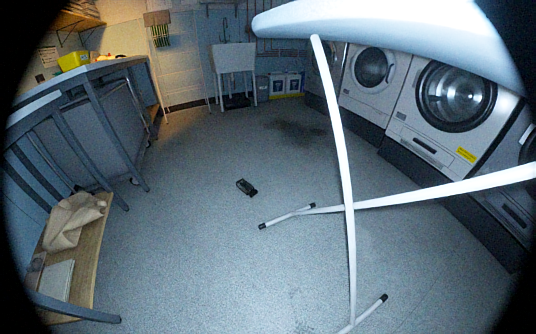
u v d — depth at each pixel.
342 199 1.048
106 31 1.194
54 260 0.457
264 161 1.334
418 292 0.595
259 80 2.178
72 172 0.765
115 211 0.930
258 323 0.562
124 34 1.328
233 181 1.163
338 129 0.362
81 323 0.430
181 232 0.858
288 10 0.165
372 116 1.438
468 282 0.568
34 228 0.519
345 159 0.377
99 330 0.436
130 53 1.506
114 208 0.948
